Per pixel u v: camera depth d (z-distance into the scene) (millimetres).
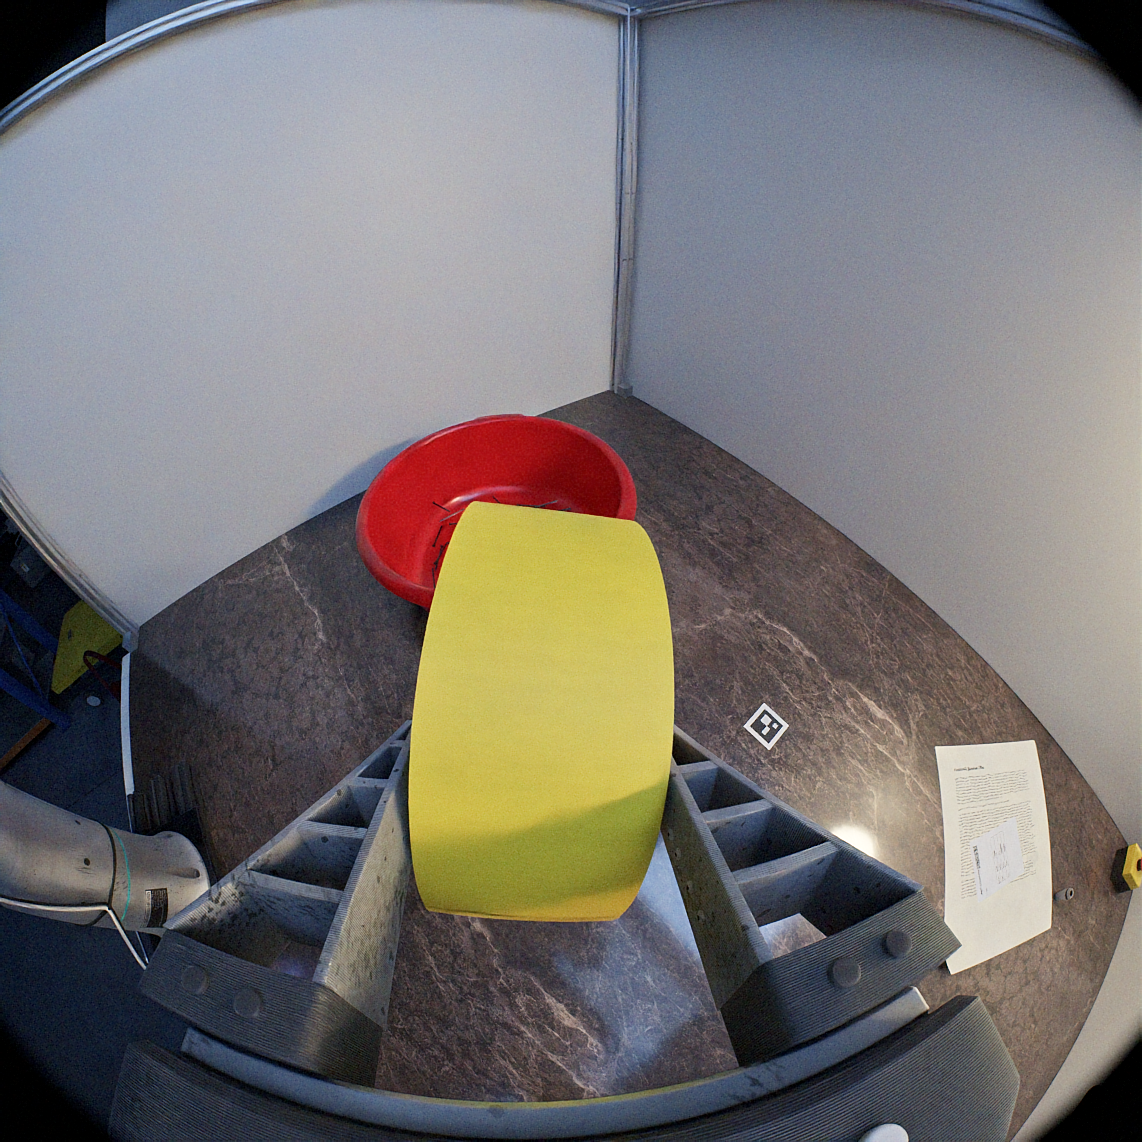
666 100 428
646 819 70
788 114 319
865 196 334
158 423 417
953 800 367
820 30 170
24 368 188
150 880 210
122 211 186
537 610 81
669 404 909
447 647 74
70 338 232
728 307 643
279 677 513
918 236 313
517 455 711
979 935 230
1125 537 221
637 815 70
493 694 71
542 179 542
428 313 619
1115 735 253
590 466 648
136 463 419
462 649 74
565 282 731
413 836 65
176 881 244
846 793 405
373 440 718
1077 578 308
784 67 257
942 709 457
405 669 531
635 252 727
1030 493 348
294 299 461
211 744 434
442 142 408
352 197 403
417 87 314
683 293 702
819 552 658
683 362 807
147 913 183
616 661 77
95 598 433
